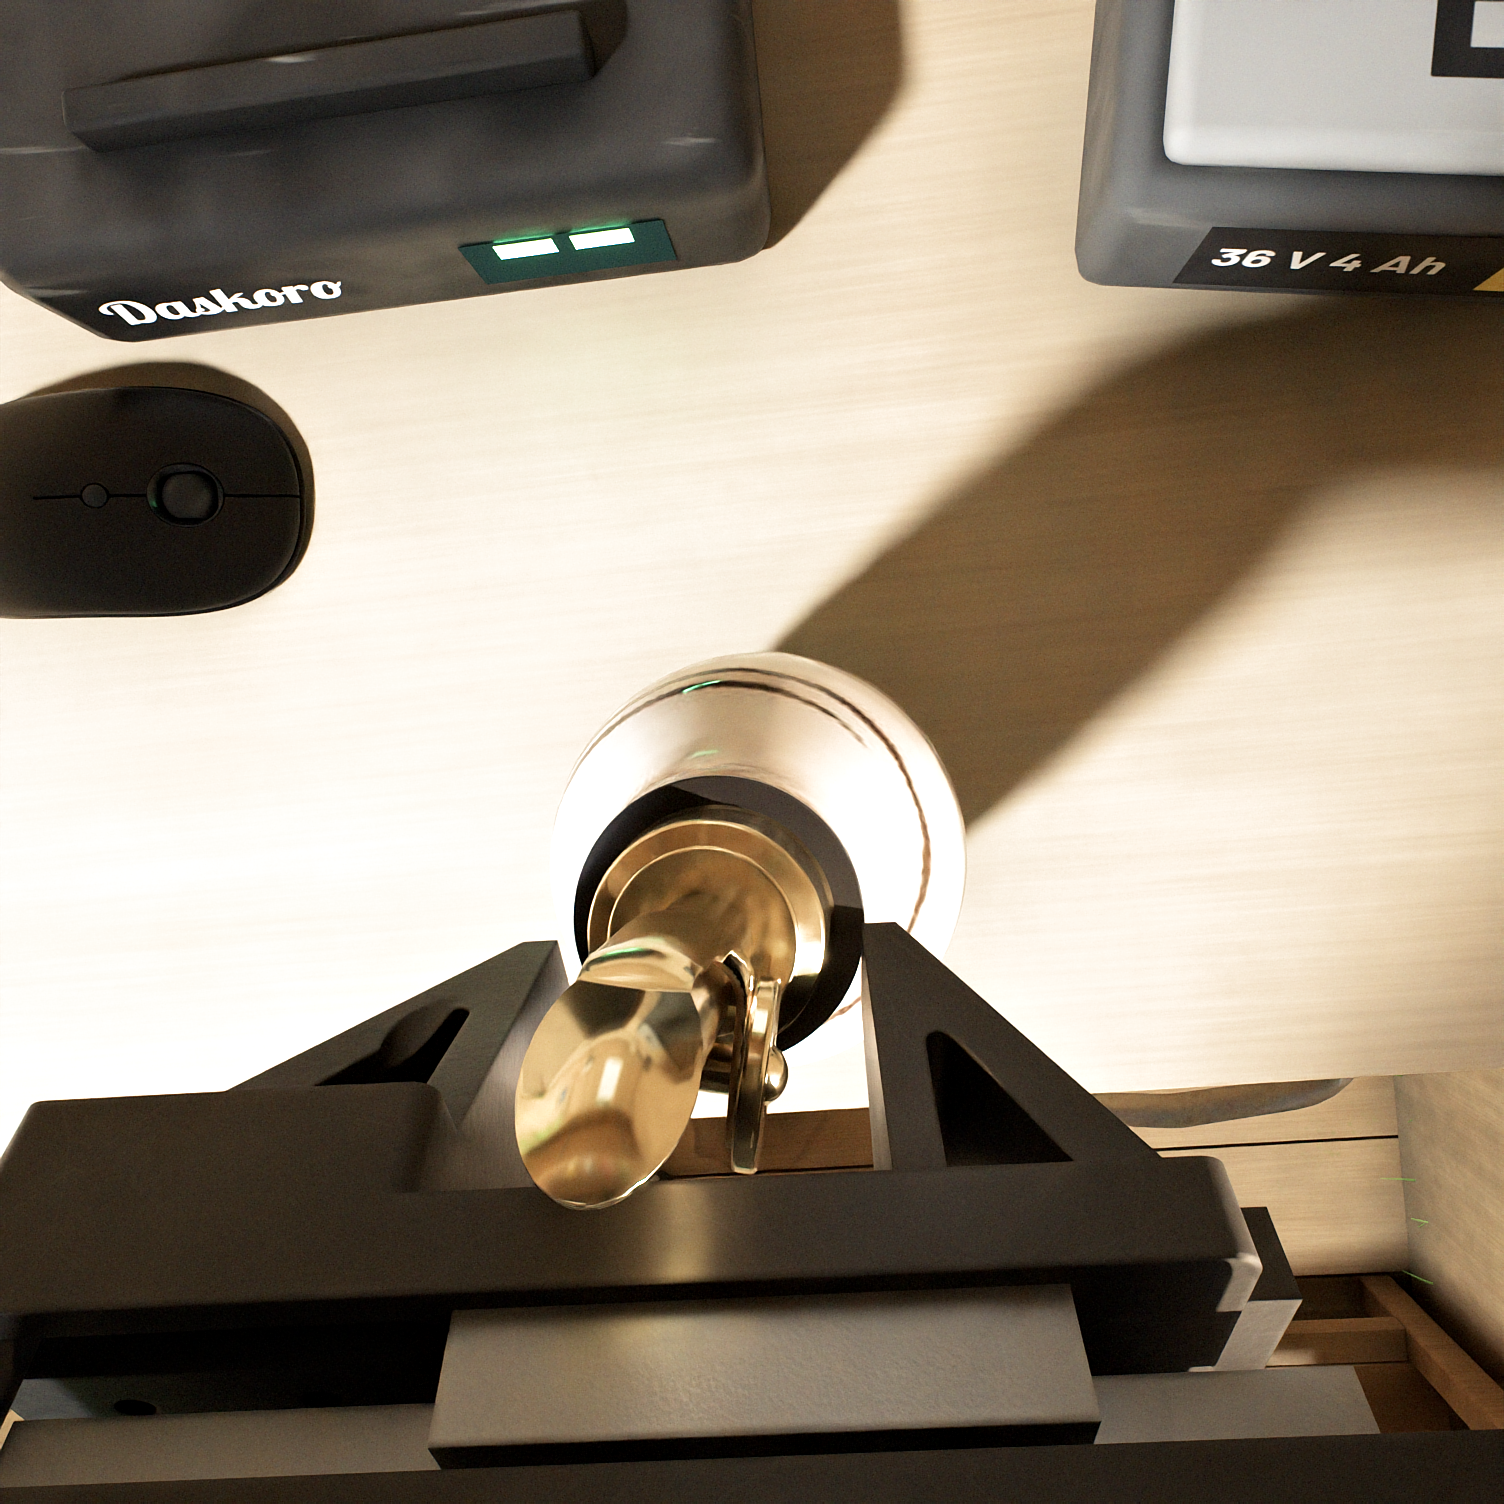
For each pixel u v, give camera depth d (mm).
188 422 298
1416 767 284
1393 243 236
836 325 295
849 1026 163
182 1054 317
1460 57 212
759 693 164
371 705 309
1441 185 223
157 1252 74
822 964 119
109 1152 80
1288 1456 61
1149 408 288
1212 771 289
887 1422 66
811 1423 66
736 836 119
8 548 292
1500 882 283
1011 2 289
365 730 310
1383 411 283
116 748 316
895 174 293
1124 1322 75
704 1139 1197
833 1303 71
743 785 130
